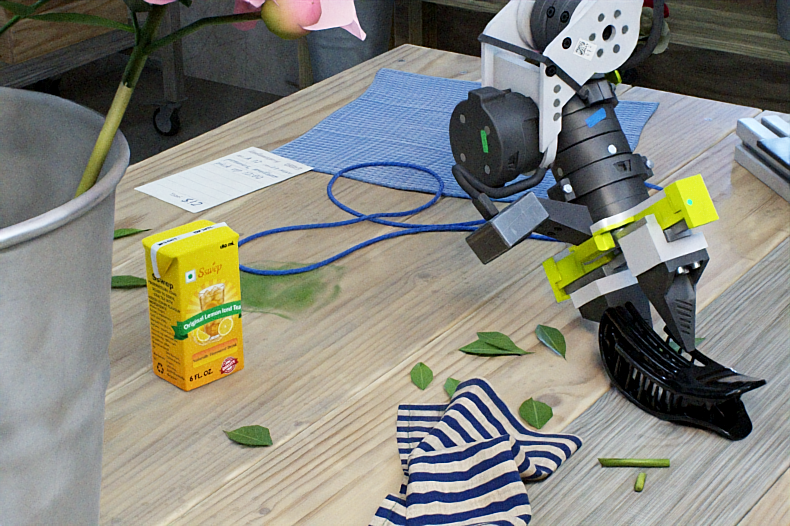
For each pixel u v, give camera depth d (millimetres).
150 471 1103
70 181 751
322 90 1799
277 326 1292
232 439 1139
